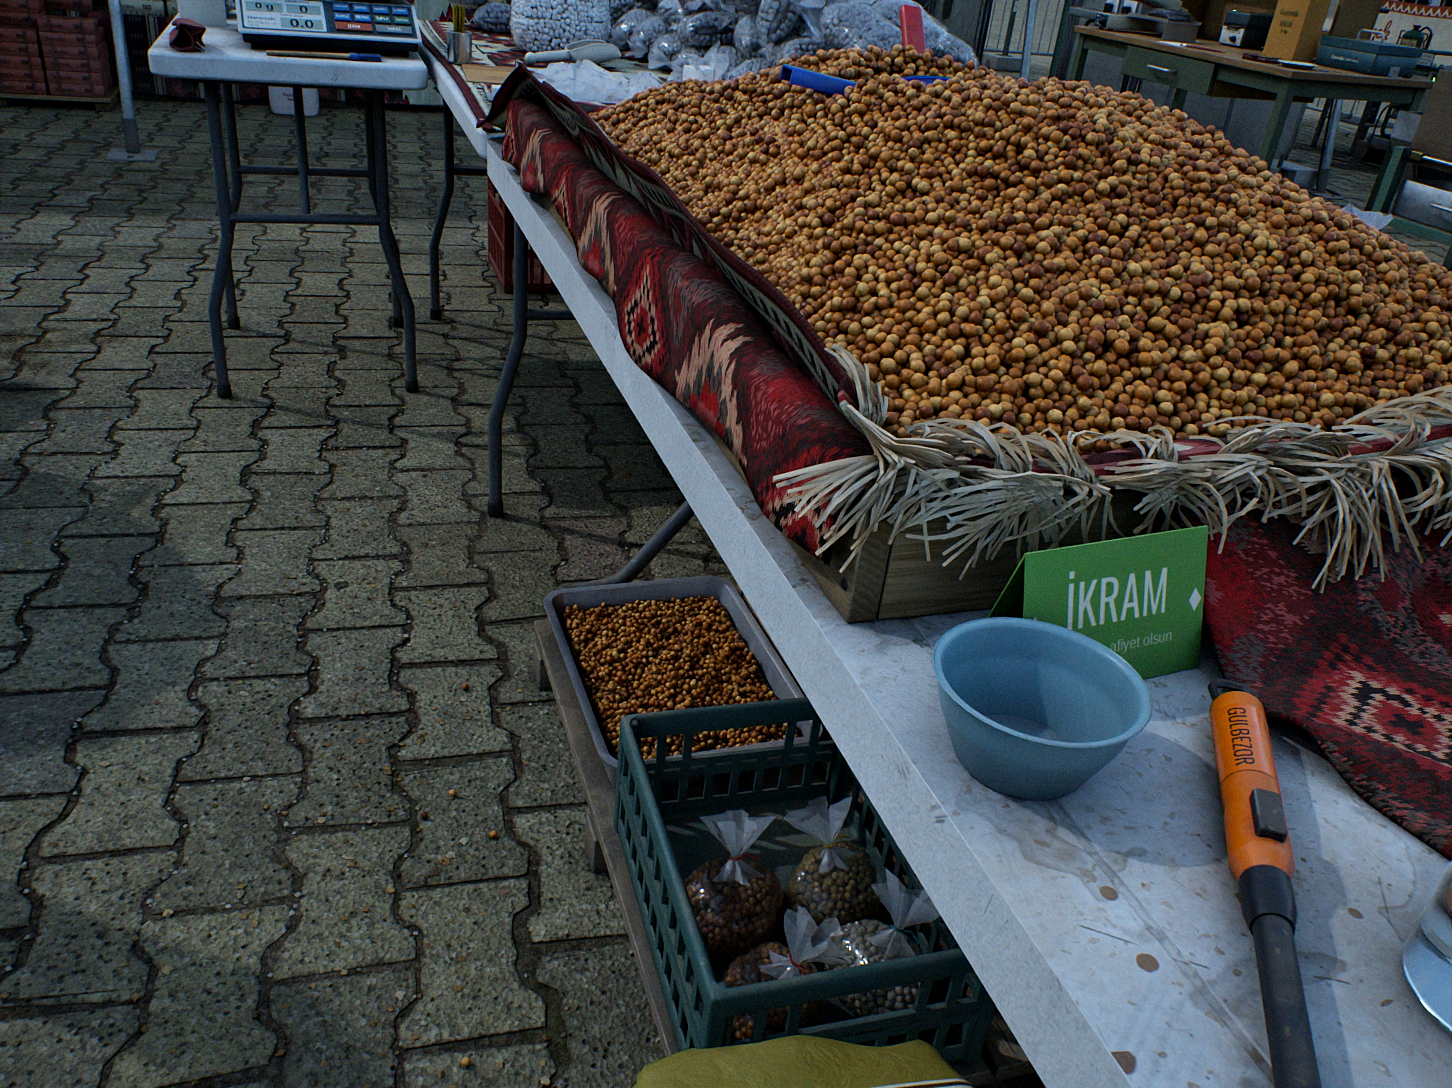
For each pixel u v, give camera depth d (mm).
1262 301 762
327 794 1488
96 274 3192
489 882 1385
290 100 5423
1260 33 4174
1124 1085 372
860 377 571
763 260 860
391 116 5698
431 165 4822
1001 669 531
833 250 802
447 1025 1205
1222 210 818
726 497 718
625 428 2612
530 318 2014
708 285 764
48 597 1814
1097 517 611
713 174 1015
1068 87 974
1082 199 815
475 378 2788
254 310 3057
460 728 1630
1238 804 467
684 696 1544
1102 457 621
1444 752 539
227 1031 1175
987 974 451
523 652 1808
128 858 1365
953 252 765
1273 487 592
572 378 2857
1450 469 628
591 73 2226
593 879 1404
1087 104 923
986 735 464
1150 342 703
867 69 1078
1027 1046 427
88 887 1321
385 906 1337
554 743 1621
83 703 1600
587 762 1479
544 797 1523
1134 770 511
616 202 977
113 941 1259
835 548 599
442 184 4531
